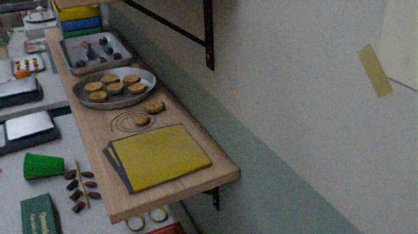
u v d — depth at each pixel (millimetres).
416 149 303
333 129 389
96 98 828
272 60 459
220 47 581
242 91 552
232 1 511
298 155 460
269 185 550
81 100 807
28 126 1336
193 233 956
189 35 583
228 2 522
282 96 459
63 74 982
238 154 623
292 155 473
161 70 914
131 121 768
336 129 385
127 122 765
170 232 900
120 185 599
